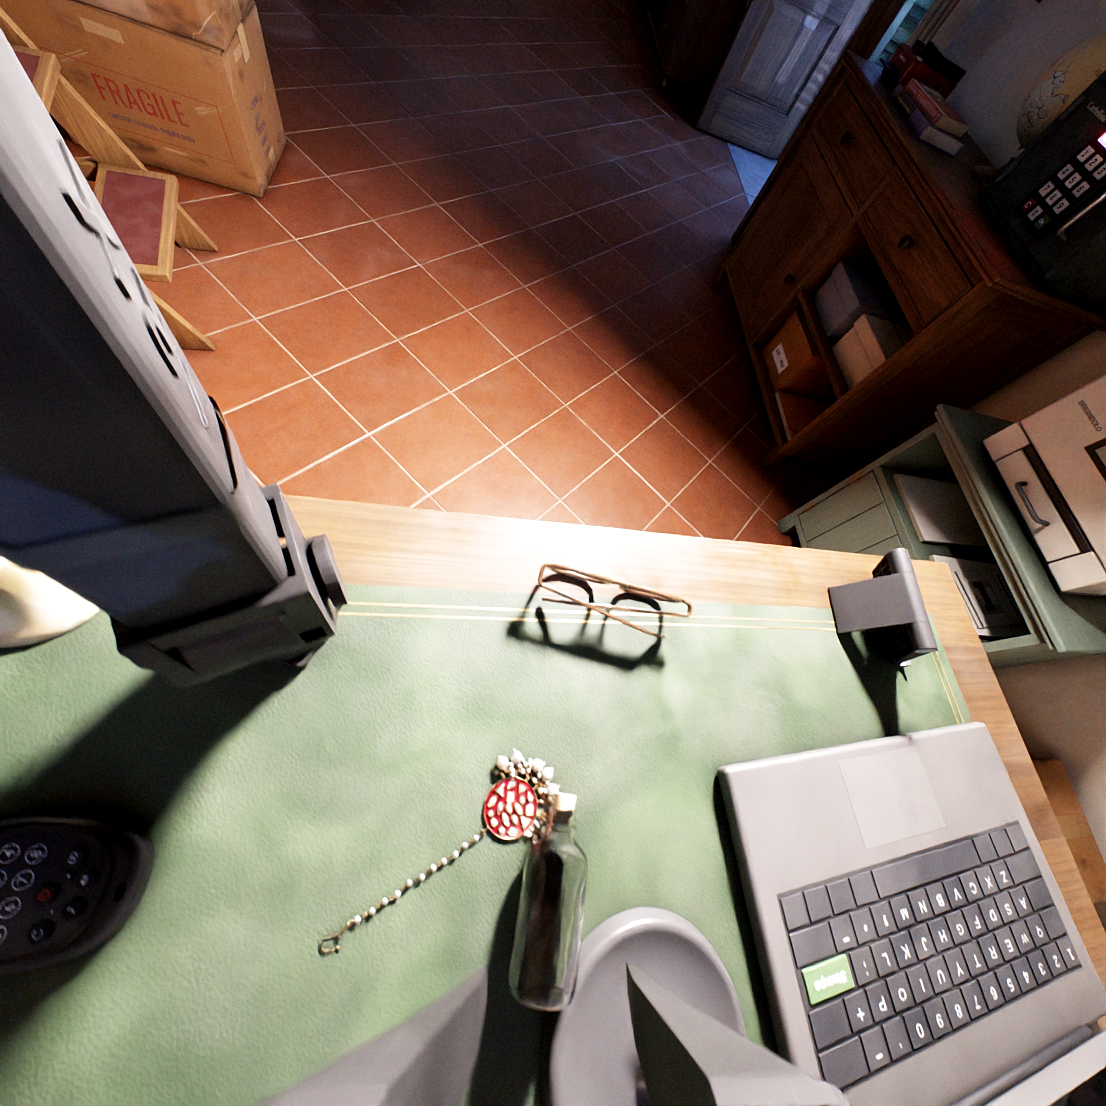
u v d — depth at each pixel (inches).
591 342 65.77
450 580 13.45
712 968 11.04
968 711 17.93
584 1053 9.77
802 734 15.09
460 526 14.27
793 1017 10.97
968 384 51.81
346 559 12.75
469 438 52.13
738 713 14.66
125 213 40.81
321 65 72.59
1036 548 36.48
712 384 70.84
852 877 12.84
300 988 9.03
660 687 14.16
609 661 13.98
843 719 15.87
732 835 12.71
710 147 108.59
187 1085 8.10
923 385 51.60
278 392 46.95
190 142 51.62
